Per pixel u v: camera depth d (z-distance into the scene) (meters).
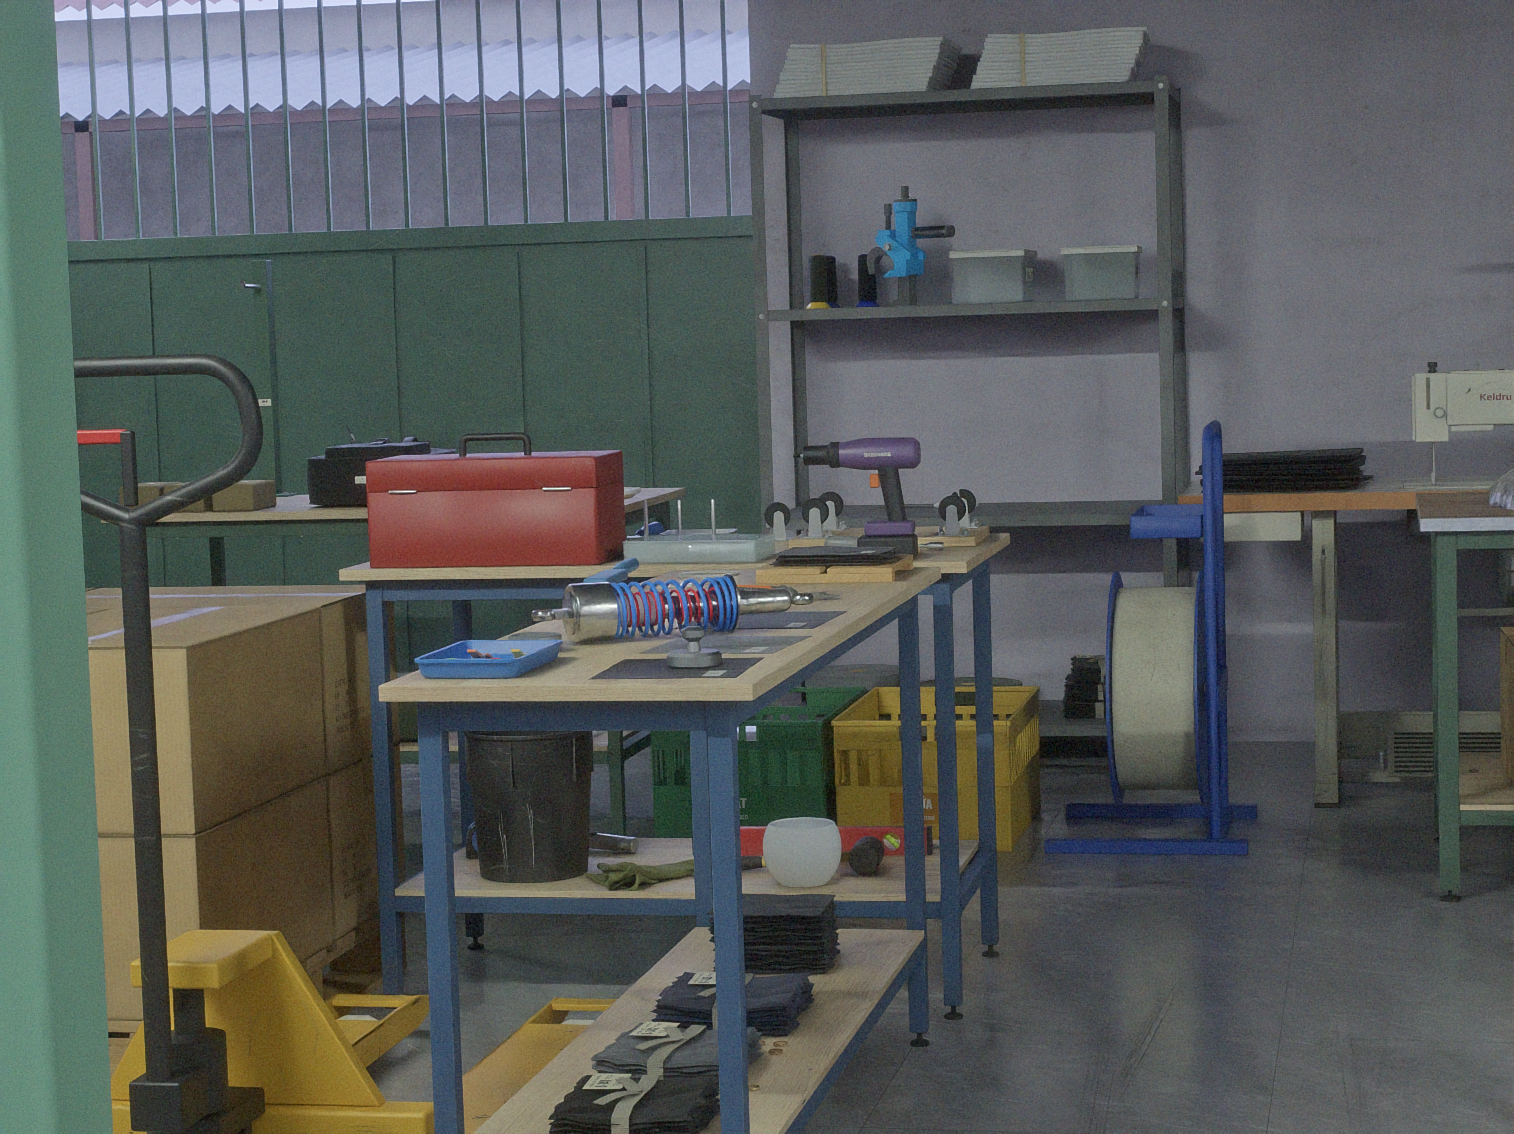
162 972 3.659
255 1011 3.912
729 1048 3.514
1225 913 5.892
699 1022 4.219
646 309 8.621
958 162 8.170
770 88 8.260
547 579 5.166
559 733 5.265
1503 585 7.168
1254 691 8.135
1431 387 7.054
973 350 8.210
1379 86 7.916
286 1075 3.912
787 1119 3.770
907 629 4.846
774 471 8.359
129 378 8.984
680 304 8.605
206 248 8.878
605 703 3.507
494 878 5.316
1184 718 6.522
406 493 5.177
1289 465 7.045
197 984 3.720
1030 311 7.670
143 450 8.996
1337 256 7.980
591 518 5.121
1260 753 7.931
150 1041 3.663
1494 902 5.917
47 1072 1.650
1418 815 6.921
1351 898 5.999
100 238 8.958
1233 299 8.048
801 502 8.350
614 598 3.882
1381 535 8.024
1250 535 7.028
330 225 8.802
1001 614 8.262
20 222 1.624
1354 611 8.058
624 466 8.685
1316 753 7.108
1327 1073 4.662
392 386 8.805
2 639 1.630
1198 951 5.558
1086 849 6.574
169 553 9.010
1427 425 7.064
